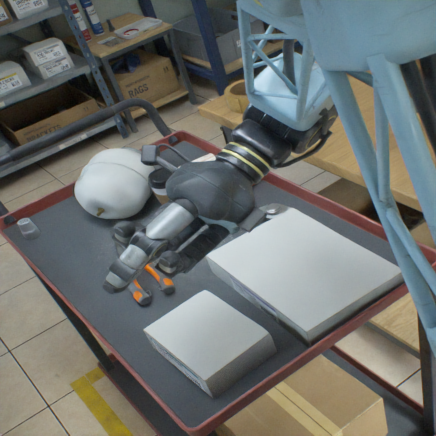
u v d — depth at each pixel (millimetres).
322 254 958
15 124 3041
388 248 1005
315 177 2460
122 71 3017
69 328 2050
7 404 1847
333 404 1223
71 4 2785
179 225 650
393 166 1155
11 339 2063
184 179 661
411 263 360
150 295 1005
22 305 2190
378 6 244
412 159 265
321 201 1112
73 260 1145
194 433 788
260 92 621
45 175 2902
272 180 1211
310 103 610
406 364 1683
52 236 1220
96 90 3282
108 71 2816
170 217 648
